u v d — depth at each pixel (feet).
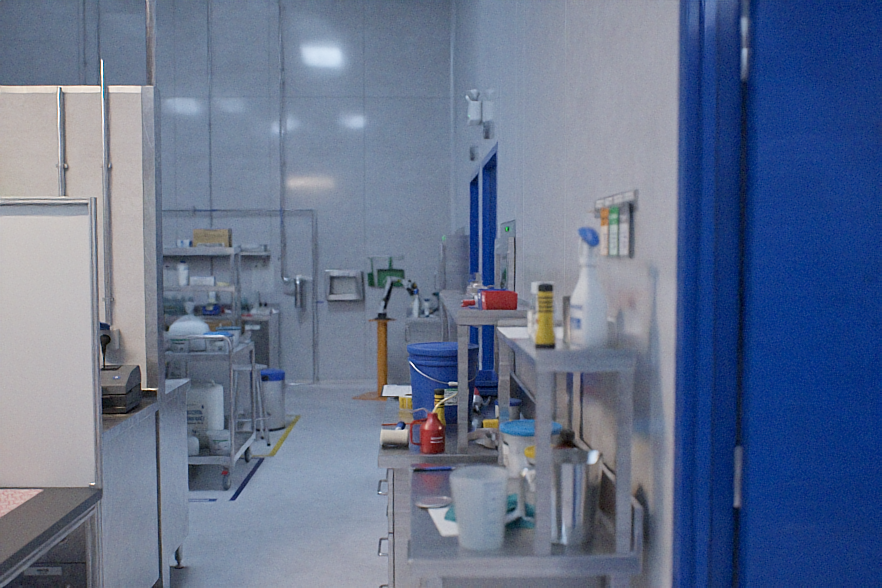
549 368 5.711
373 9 31.382
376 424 25.259
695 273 5.195
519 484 6.053
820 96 4.991
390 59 31.496
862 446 5.109
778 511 5.113
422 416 10.309
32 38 31.056
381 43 31.455
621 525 5.799
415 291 27.018
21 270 9.188
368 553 14.396
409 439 9.414
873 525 5.137
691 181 5.165
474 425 10.174
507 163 14.694
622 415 5.760
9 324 9.216
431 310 29.248
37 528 7.912
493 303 8.745
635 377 6.340
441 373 10.152
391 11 31.406
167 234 31.578
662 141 5.638
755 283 5.036
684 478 5.259
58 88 11.553
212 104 31.382
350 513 16.617
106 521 9.906
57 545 9.694
